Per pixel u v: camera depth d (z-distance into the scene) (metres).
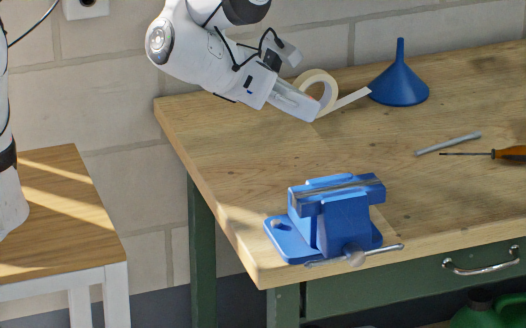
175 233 2.883
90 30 2.598
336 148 2.538
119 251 2.279
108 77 2.658
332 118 2.635
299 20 2.737
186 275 2.944
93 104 2.675
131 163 2.767
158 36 2.133
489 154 2.480
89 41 2.609
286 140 2.563
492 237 2.333
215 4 2.124
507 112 2.654
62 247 2.290
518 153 2.469
